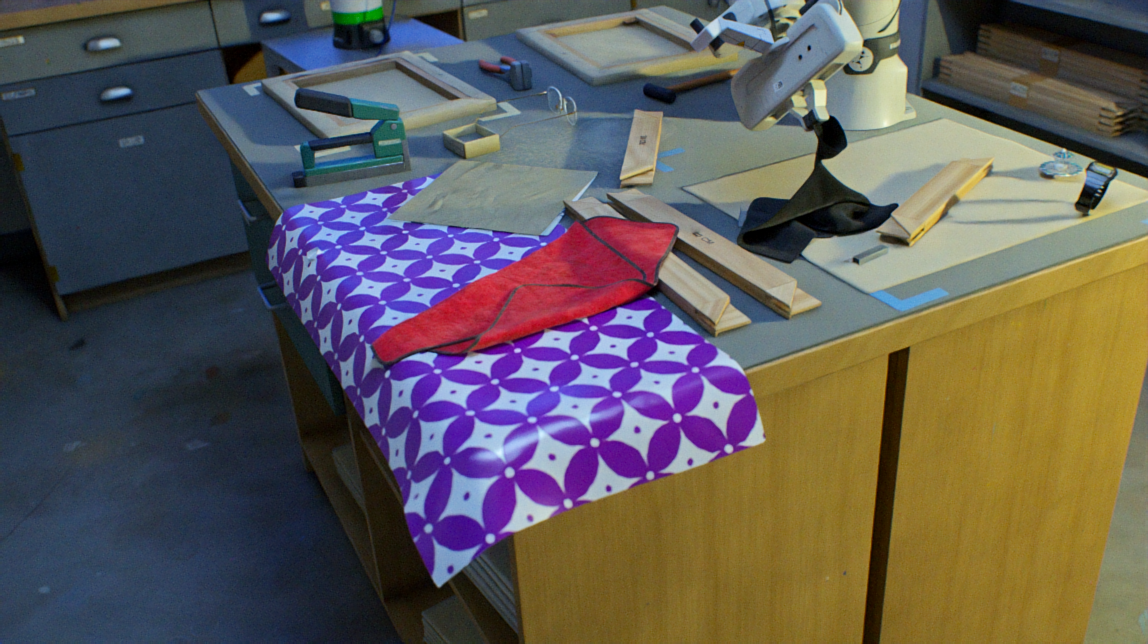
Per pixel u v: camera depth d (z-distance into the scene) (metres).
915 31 3.583
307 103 1.594
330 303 1.348
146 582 2.248
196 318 3.247
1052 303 1.374
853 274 1.303
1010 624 1.651
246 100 2.054
